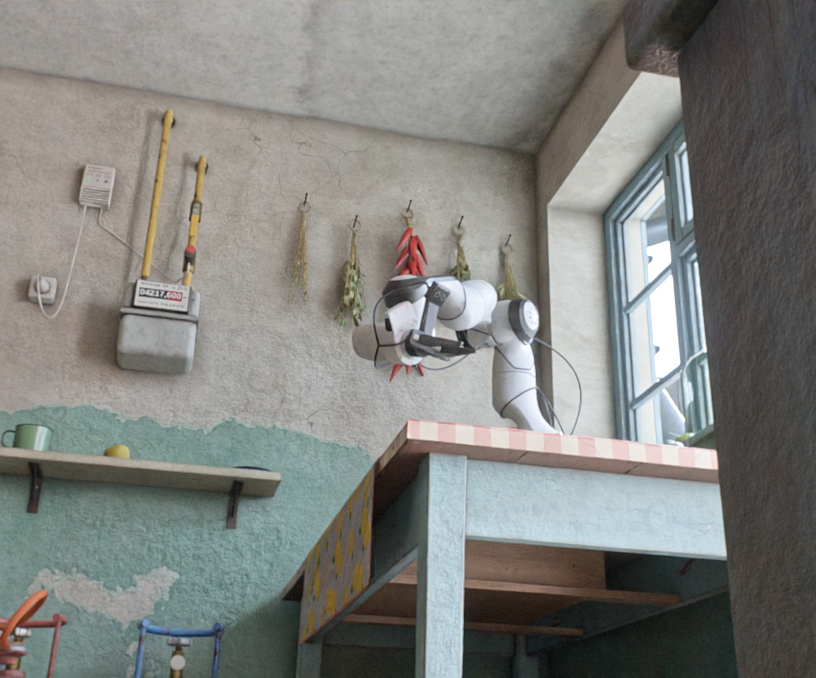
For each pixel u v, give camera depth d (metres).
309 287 2.935
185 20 2.771
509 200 3.217
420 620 1.352
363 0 2.684
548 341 2.965
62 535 2.510
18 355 2.657
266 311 2.874
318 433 2.768
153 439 2.656
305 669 2.403
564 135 3.052
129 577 2.508
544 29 2.768
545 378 2.952
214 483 2.562
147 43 2.860
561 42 2.814
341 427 2.791
